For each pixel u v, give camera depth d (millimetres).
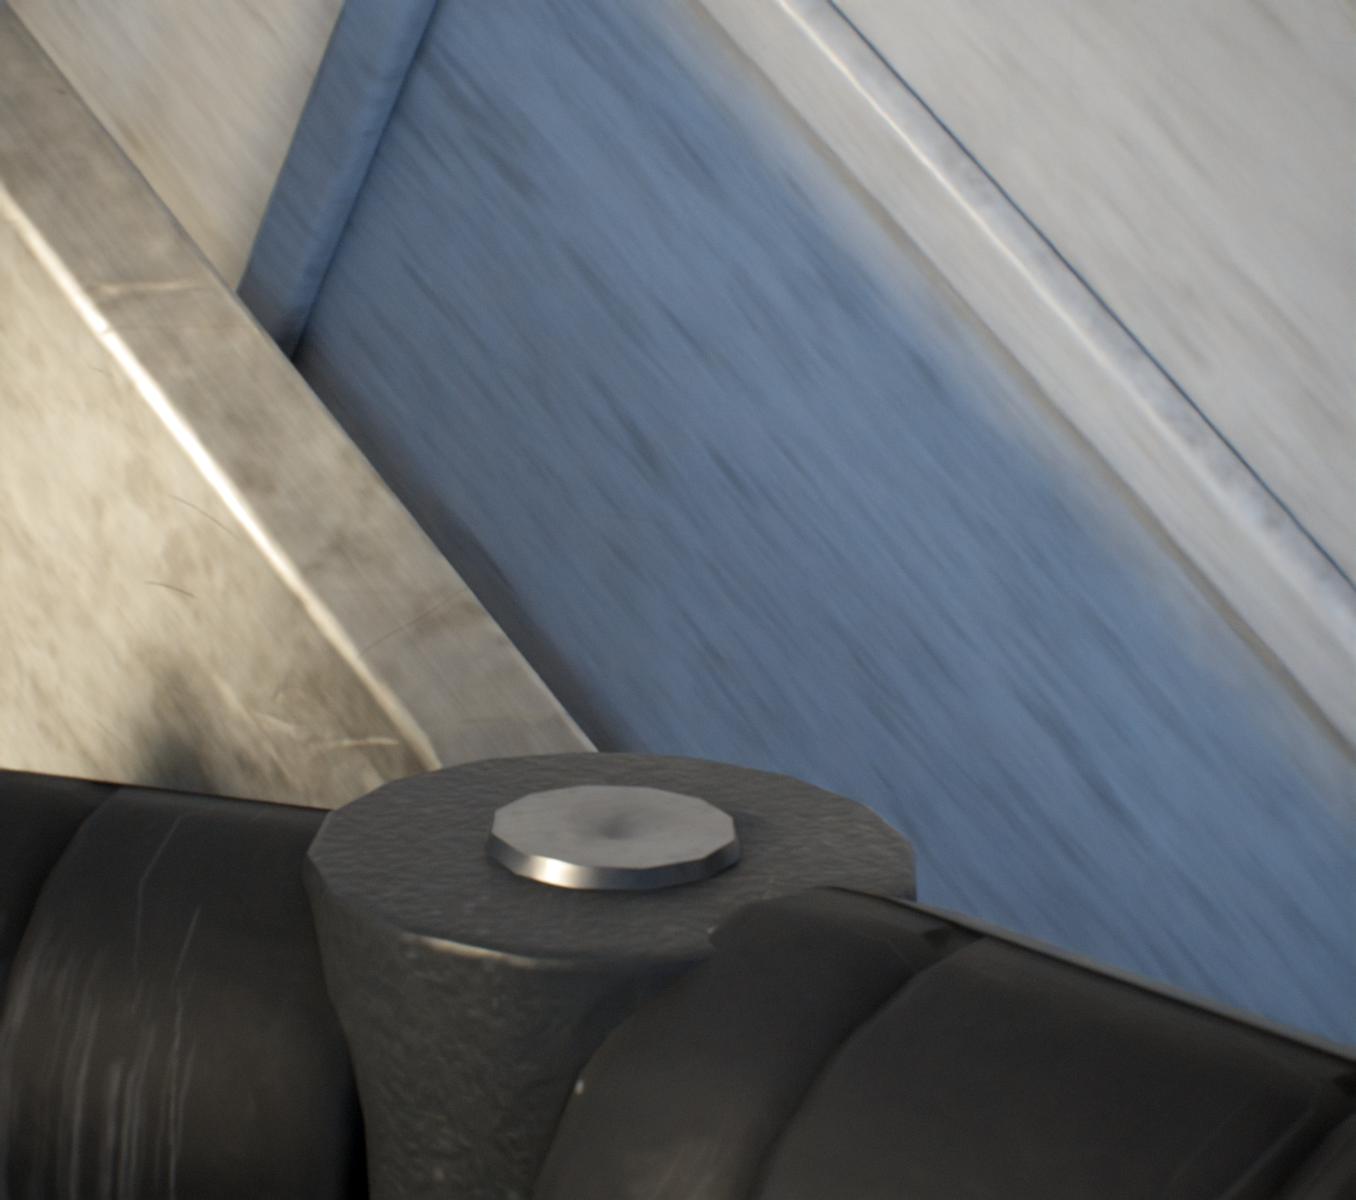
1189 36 362
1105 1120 60
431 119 483
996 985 64
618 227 458
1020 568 422
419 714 263
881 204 402
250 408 275
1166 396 382
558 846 73
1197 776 412
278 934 73
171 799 78
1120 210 382
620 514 487
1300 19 349
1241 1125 59
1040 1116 60
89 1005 73
